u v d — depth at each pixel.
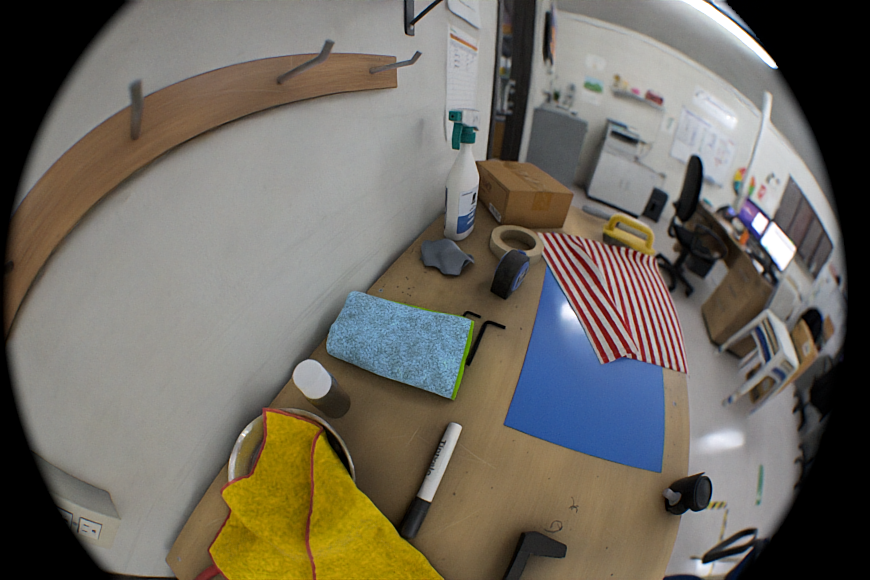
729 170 1.318
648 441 0.211
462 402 0.278
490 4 0.363
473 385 0.293
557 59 1.913
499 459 0.230
